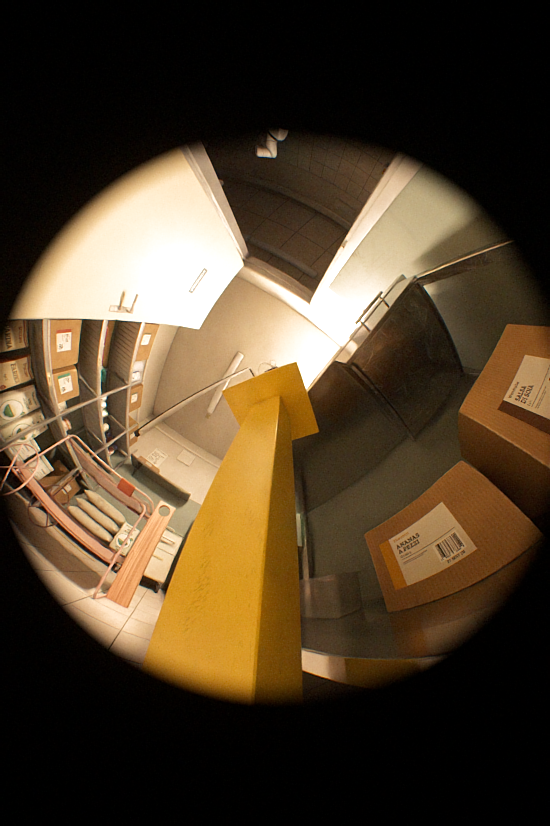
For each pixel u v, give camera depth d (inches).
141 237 8.68
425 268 9.10
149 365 71.84
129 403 54.14
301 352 86.52
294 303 63.90
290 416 20.09
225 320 76.91
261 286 63.65
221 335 81.12
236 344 84.10
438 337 13.05
